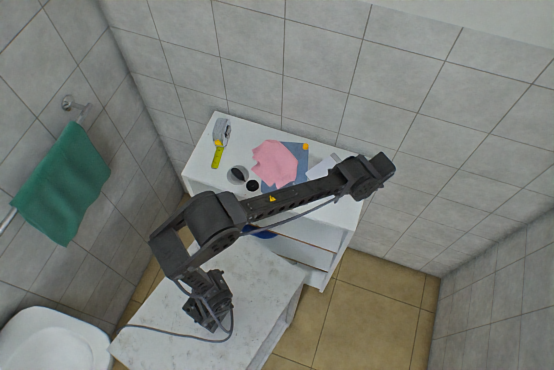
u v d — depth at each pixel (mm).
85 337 1175
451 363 1653
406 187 1457
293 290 1125
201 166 1333
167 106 1534
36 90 1040
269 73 1174
